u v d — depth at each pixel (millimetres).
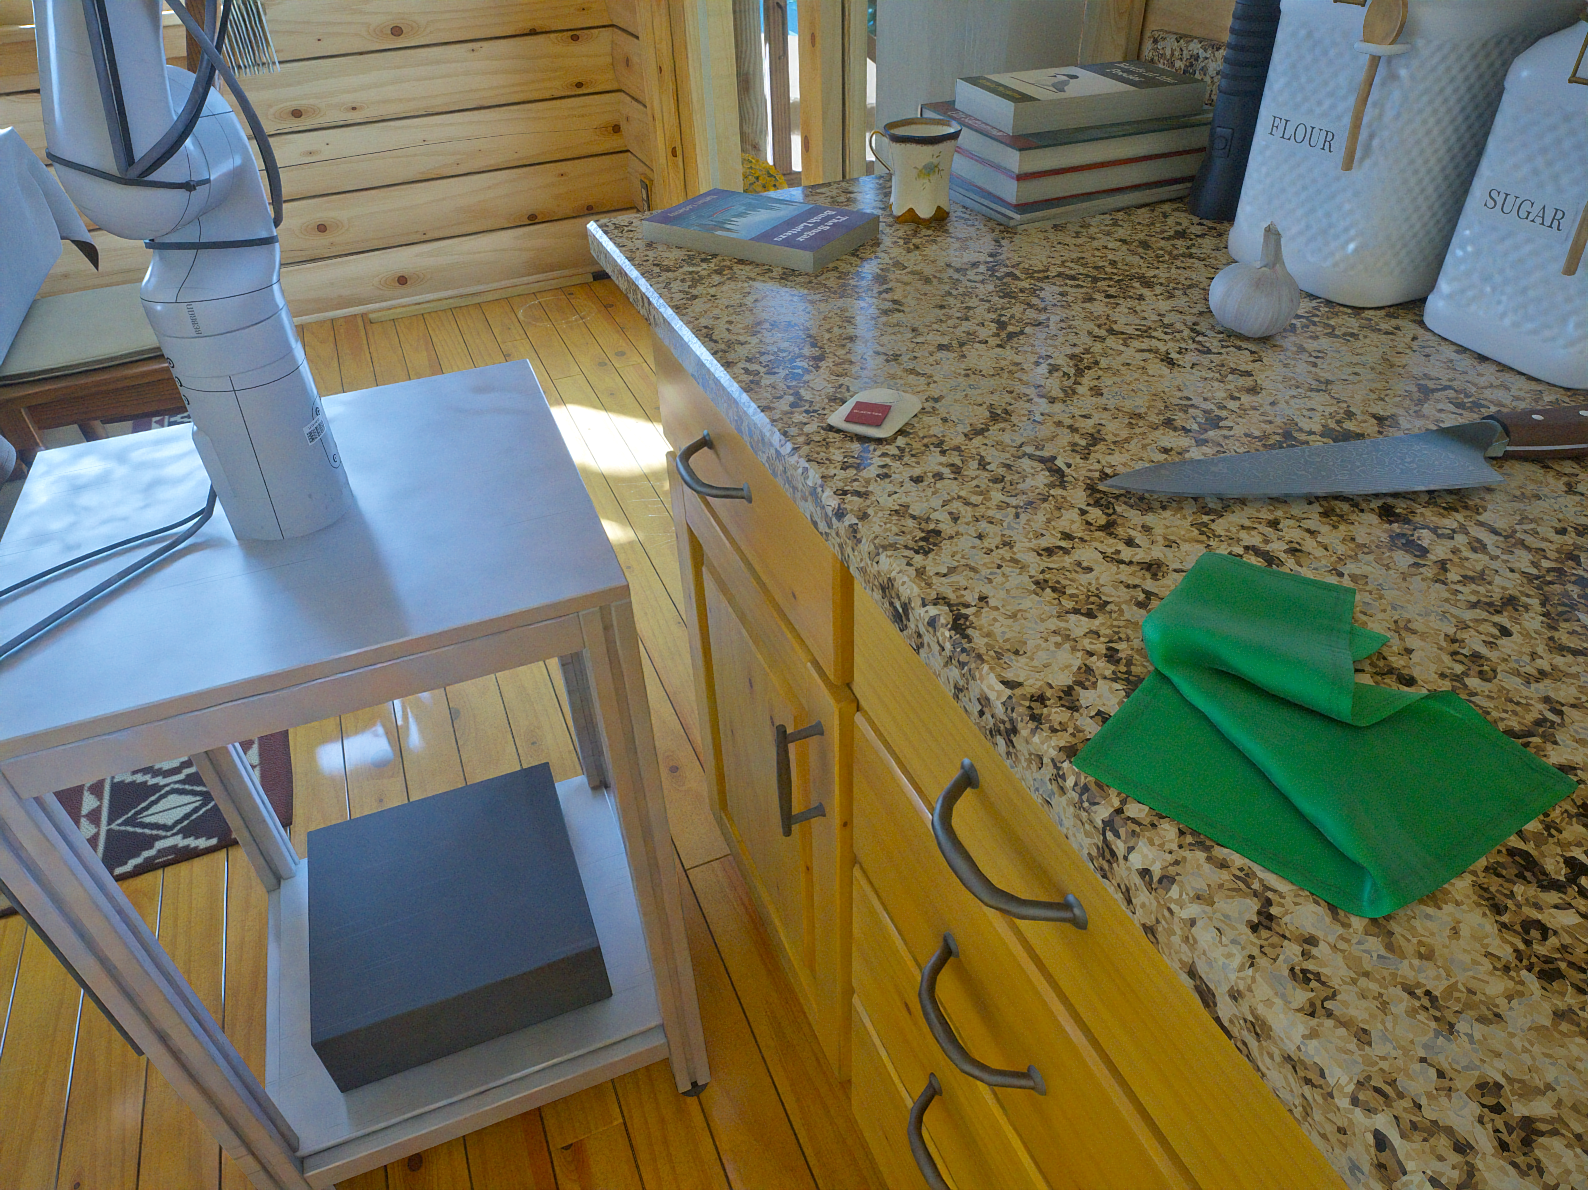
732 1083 1219
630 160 3262
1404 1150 274
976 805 555
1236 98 818
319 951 1096
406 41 2870
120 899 779
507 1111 1084
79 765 672
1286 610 449
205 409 743
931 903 664
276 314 737
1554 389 610
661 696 1761
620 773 857
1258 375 638
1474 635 436
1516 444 536
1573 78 551
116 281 2914
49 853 699
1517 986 308
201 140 651
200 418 751
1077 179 888
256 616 733
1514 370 631
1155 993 433
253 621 728
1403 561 480
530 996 1095
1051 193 887
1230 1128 406
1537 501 516
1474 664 422
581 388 2730
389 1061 1070
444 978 1065
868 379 654
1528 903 331
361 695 722
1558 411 545
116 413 1809
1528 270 605
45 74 600
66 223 2158
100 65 575
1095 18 1119
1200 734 395
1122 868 364
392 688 728
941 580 482
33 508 865
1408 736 388
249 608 741
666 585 2016
